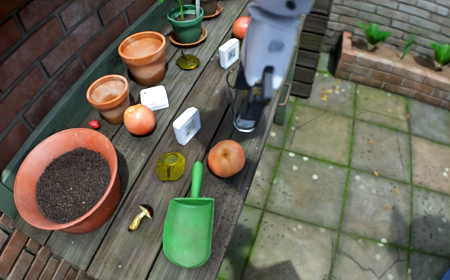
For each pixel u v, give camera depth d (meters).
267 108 0.742
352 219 1.373
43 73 0.654
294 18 0.366
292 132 1.722
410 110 1.798
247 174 0.628
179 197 0.602
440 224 1.303
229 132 0.700
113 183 0.511
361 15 1.830
